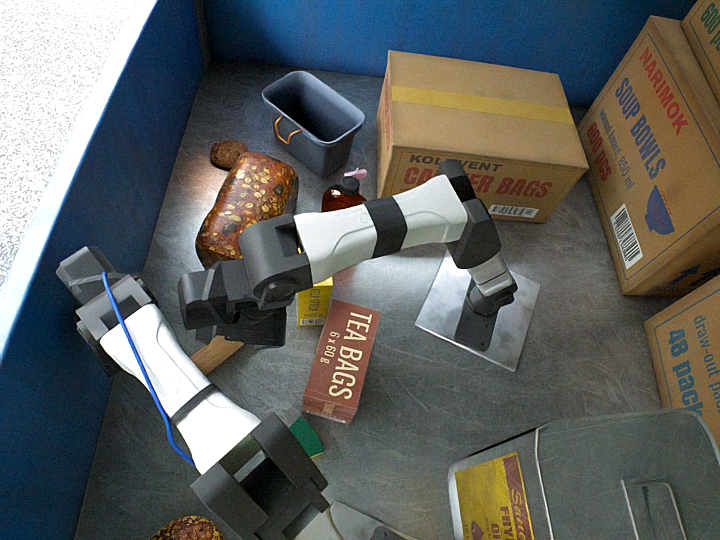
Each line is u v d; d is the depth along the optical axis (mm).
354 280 941
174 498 710
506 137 912
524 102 973
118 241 762
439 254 997
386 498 751
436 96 944
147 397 780
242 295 509
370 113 1180
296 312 891
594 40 1123
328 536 465
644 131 953
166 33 875
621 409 875
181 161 1034
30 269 530
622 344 945
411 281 956
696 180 810
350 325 764
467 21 1099
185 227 952
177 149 1031
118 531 676
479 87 977
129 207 795
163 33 859
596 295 997
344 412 730
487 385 868
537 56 1174
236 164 904
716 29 826
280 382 824
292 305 899
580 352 924
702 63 854
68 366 623
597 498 474
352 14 1095
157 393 417
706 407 772
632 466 495
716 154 765
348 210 510
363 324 768
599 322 964
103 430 744
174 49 932
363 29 1129
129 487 709
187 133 1076
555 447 496
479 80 989
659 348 914
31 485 542
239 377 819
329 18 1105
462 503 702
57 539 609
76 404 651
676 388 851
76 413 653
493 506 590
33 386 539
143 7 794
